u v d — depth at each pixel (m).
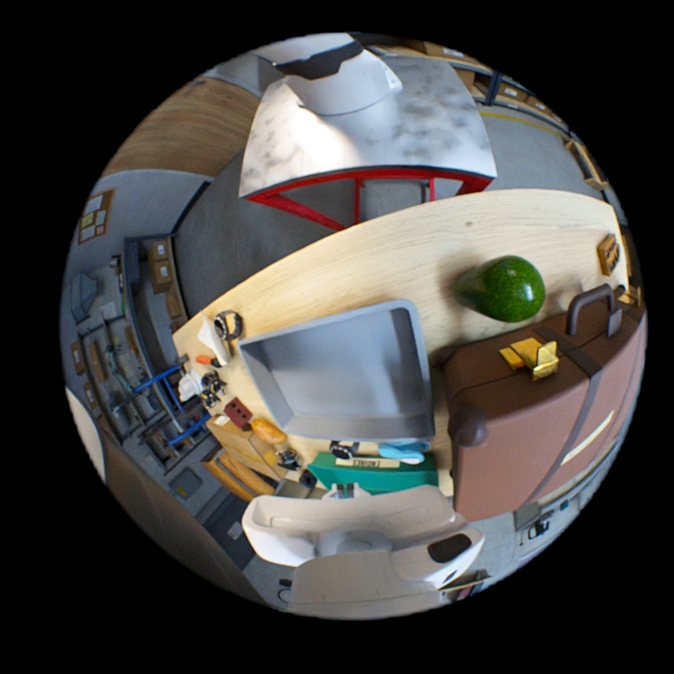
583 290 0.135
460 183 0.750
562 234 0.130
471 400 0.134
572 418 0.073
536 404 0.090
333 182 0.959
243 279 1.398
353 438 0.282
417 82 0.096
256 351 0.331
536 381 0.107
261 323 0.333
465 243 0.195
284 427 0.346
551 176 0.436
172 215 1.242
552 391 0.086
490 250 0.186
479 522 0.741
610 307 0.072
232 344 0.386
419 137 0.152
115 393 0.806
